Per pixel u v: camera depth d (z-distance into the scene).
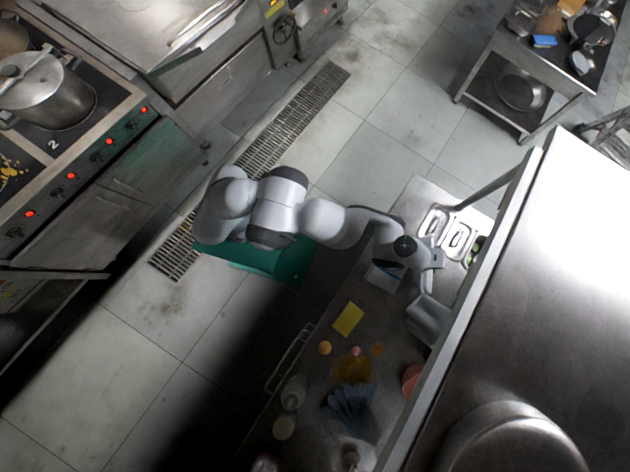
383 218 0.997
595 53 1.896
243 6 1.387
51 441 1.350
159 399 1.505
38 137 1.067
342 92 2.365
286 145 2.261
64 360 1.467
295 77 2.323
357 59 2.497
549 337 0.540
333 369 1.034
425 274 1.081
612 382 0.535
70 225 1.207
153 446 1.434
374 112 2.365
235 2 1.389
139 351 1.555
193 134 1.749
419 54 2.650
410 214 1.285
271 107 2.200
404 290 1.177
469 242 1.293
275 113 2.191
